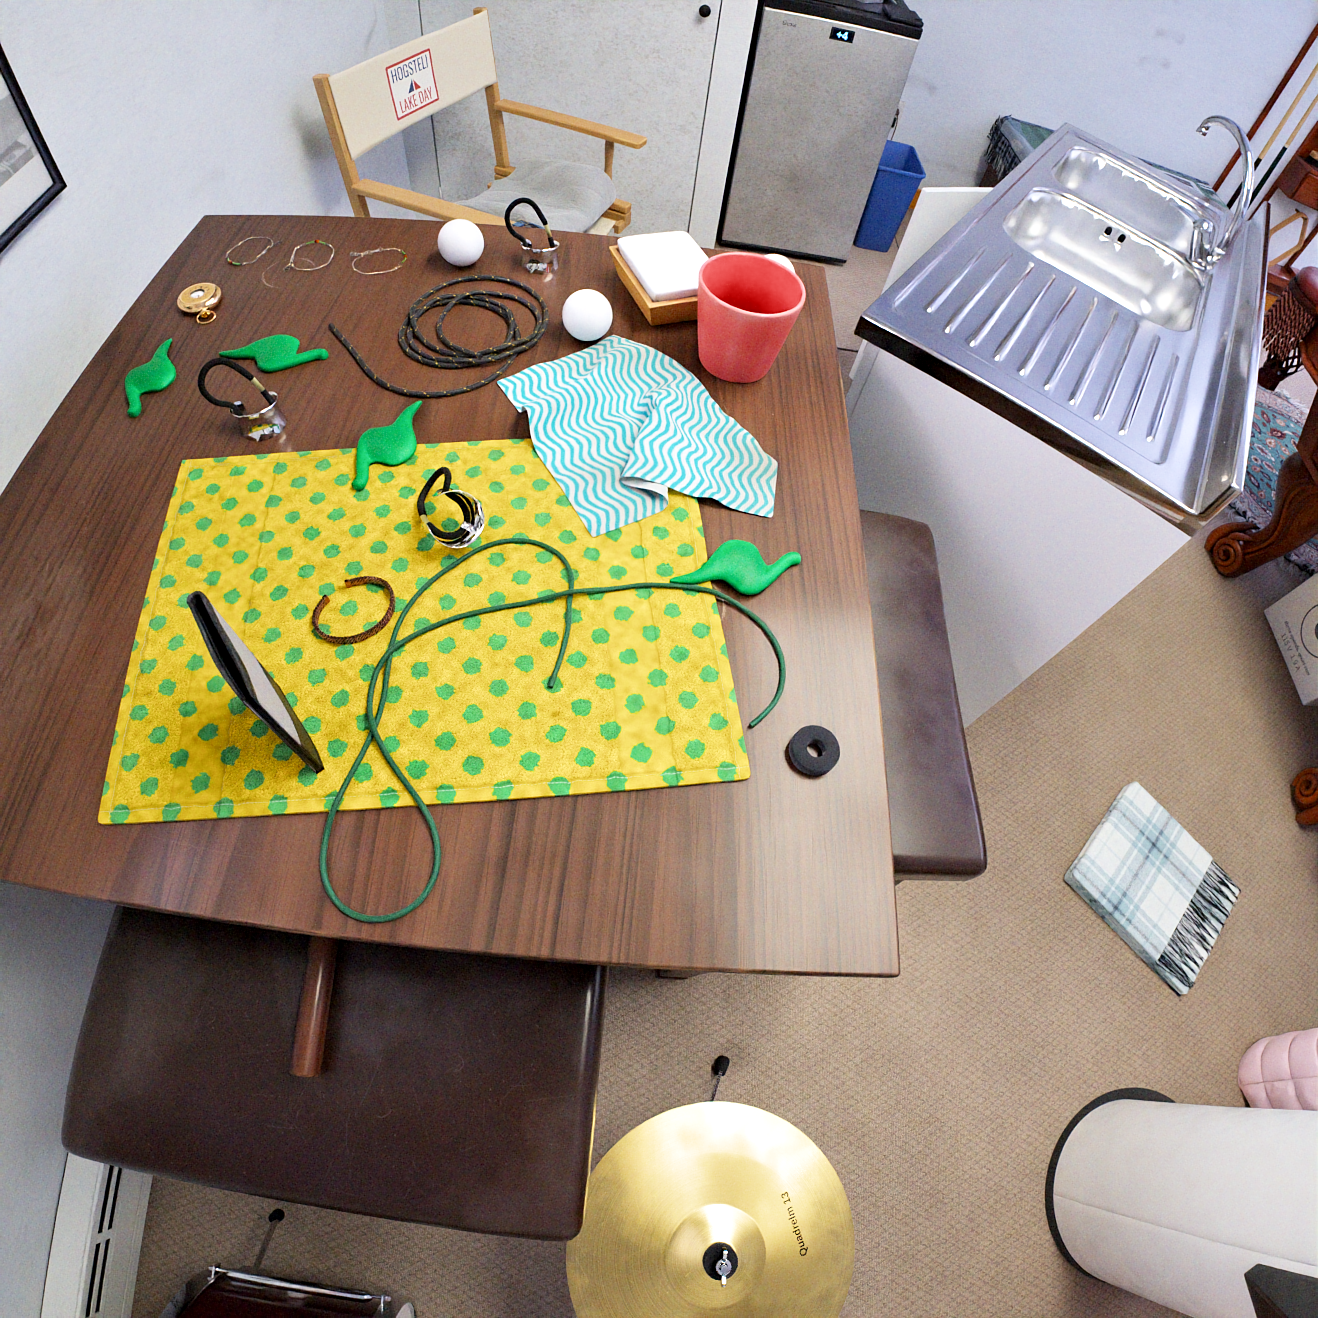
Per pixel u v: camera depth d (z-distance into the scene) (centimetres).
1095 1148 104.9
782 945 45.0
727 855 47.4
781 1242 67.9
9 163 59.2
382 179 166.4
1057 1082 119.8
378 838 45.3
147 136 81.0
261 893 42.6
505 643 52.7
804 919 45.9
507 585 55.1
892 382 87.4
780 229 223.6
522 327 70.9
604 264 77.9
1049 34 201.2
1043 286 93.7
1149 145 229.3
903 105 231.9
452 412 64.0
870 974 44.6
